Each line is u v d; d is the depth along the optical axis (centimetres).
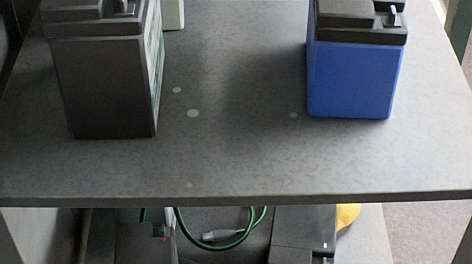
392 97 50.5
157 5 52.5
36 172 48.1
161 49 55.4
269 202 47.2
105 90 46.9
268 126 51.8
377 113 51.6
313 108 51.7
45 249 72.8
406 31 45.9
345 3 46.3
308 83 52.9
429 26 62.4
